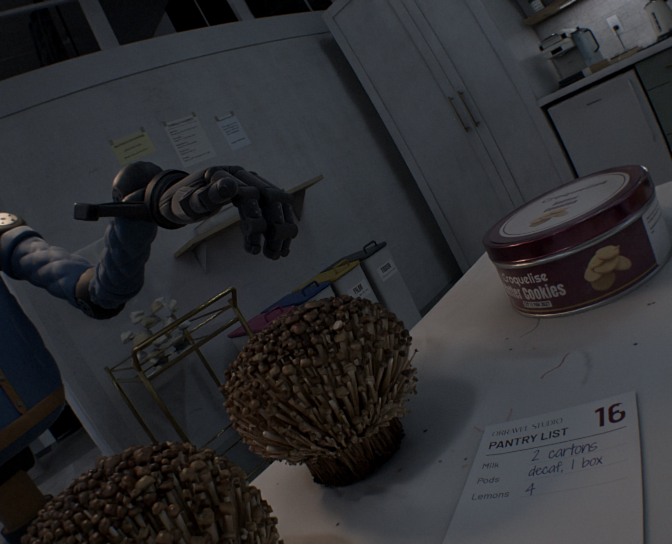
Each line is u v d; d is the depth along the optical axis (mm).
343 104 3147
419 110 2827
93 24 2140
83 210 426
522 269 398
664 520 152
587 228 345
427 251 3340
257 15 4067
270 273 2535
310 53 3067
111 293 645
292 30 2997
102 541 152
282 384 280
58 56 2664
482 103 2515
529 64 2359
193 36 2507
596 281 356
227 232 2428
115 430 1871
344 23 2849
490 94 2453
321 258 2762
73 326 1860
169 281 2183
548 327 384
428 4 2405
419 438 335
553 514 196
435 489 267
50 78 1950
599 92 2031
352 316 321
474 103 2543
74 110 2021
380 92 2953
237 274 2415
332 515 294
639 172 377
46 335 1777
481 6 2203
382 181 3211
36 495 672
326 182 2905
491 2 2282
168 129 2325
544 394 298
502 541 198
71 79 2019
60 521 165
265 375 303
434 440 321
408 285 3151
